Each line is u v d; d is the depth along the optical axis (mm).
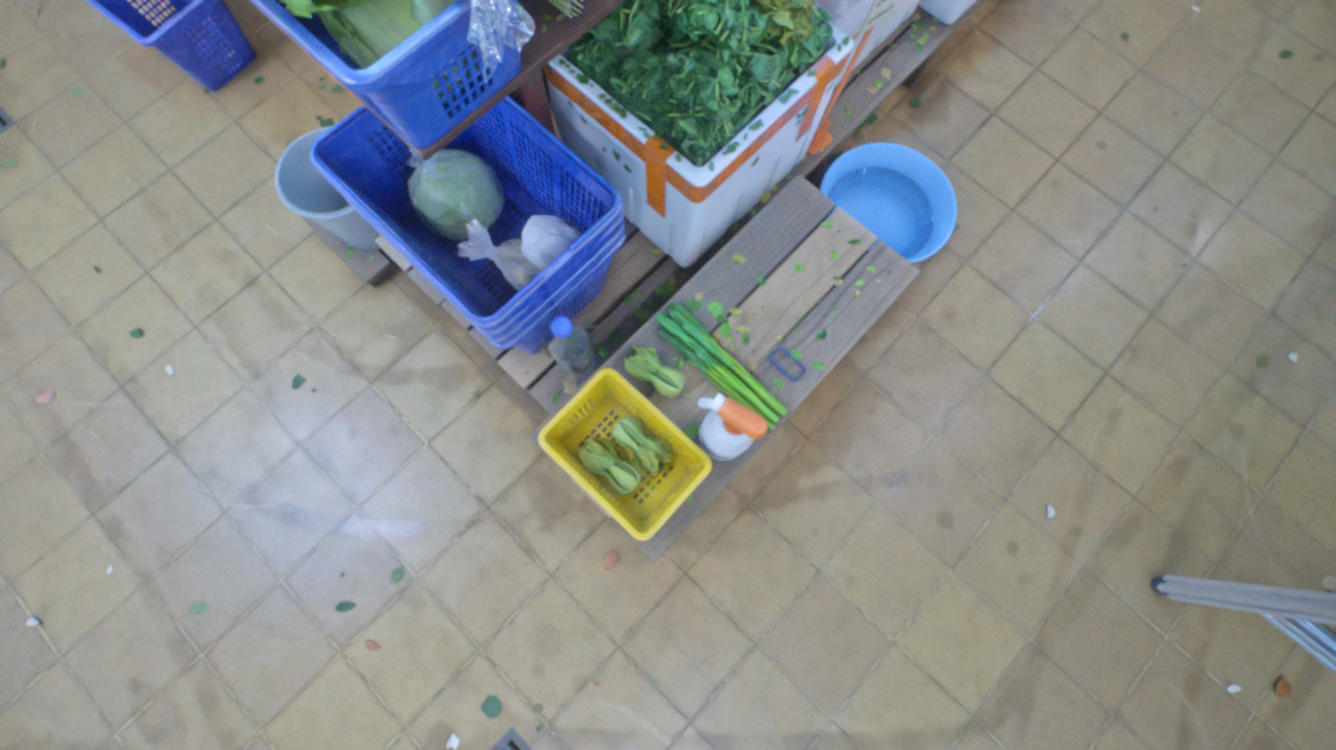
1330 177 1384
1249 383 1251
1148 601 1136
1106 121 1421
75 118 1406
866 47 1224
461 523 1166
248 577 1138
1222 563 1155
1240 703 1090
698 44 861
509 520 1168
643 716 1079
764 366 964
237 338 1264
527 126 874
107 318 1274
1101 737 1074
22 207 1343
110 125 1402
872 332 1276
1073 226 1346
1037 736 1074
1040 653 1110
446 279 848
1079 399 1240
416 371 1247
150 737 1065
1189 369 1259
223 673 1093
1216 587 1022
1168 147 1403
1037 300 1298
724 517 1172
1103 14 1505
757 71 859
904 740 1071
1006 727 1077
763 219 1034
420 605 1126
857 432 1219
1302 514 1180
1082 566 1152
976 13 1504
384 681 1091
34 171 1368
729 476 917
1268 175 1384
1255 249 1334
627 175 1014
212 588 1132
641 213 1096
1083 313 1291
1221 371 1258
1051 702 1089
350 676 1093
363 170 929
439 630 1115
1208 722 1082
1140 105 1433
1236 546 1164
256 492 1180
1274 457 1210
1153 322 1286
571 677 1095
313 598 1128
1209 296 1303
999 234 1340
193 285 1296
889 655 1108
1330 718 1084
